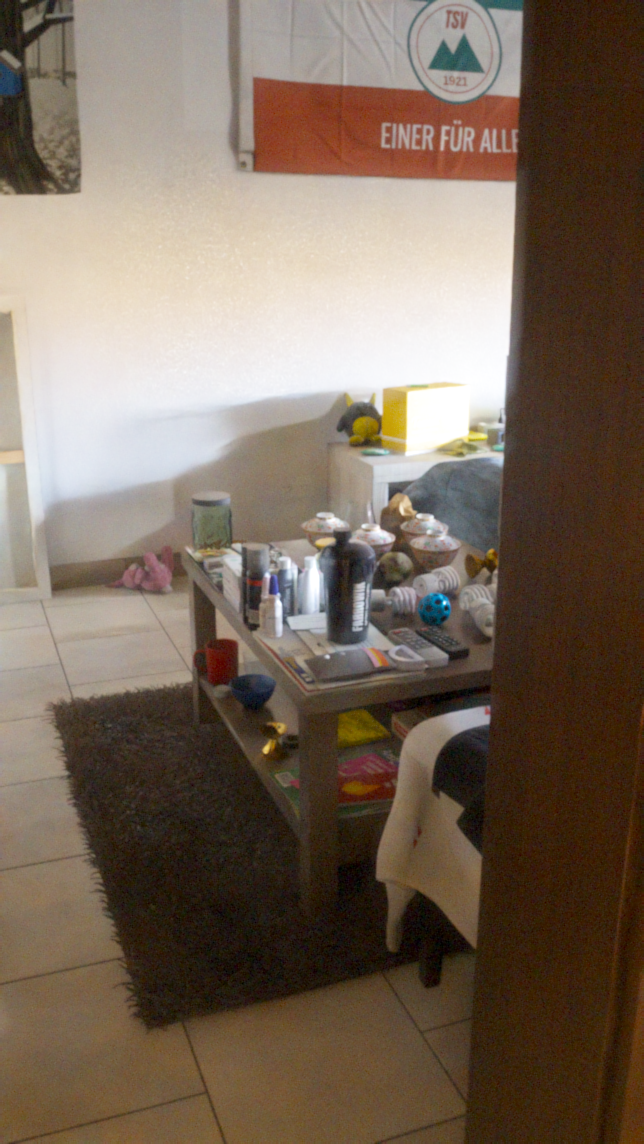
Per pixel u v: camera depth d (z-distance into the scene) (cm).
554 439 52.4
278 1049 154.5
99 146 327.5
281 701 240.8
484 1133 69.2
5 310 327.8
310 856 181.2
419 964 168.2
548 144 49.8
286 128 345.2
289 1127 140.2
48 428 347.6
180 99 332.1
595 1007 54.3
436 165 369.0
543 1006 59.7
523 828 59.8
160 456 364.3
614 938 51.9
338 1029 158.6
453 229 379.0
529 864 59.5
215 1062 151.9
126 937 176.8
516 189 53.0
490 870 64.3
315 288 366.8
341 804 193.8
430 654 183.3
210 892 190.3
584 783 53.2
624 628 48.5
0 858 203.4
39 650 309.2
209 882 191.8
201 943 175.4
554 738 55.5
